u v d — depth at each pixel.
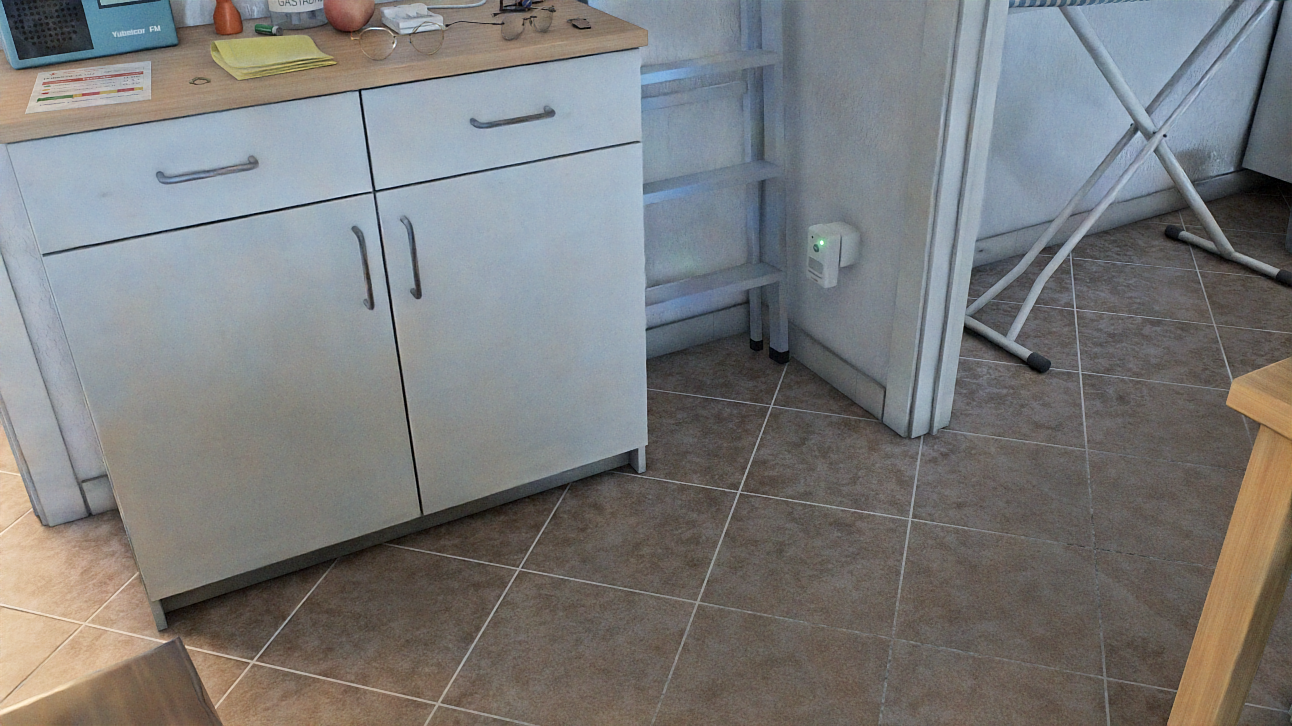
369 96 1.560
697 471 2.156
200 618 1.816
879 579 1.875
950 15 1.832
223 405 1.657
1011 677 1.677
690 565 1.914
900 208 2.090
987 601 1.824
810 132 2.282
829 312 2.387
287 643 1.764
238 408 1.670
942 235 2.027
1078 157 2.974
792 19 2.238
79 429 1.990
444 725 1.613
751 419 2.315
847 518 2.021
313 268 1.631
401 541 1.983
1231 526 0.984
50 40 1.570
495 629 1.785
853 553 1.935
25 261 1.825
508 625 1.792
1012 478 2.120
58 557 1.957
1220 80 3.123
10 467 2.202
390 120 1.590
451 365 1.819
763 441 2.243
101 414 1.573
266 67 1.518
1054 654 1.717
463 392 1.853
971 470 2.145
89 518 2.054
